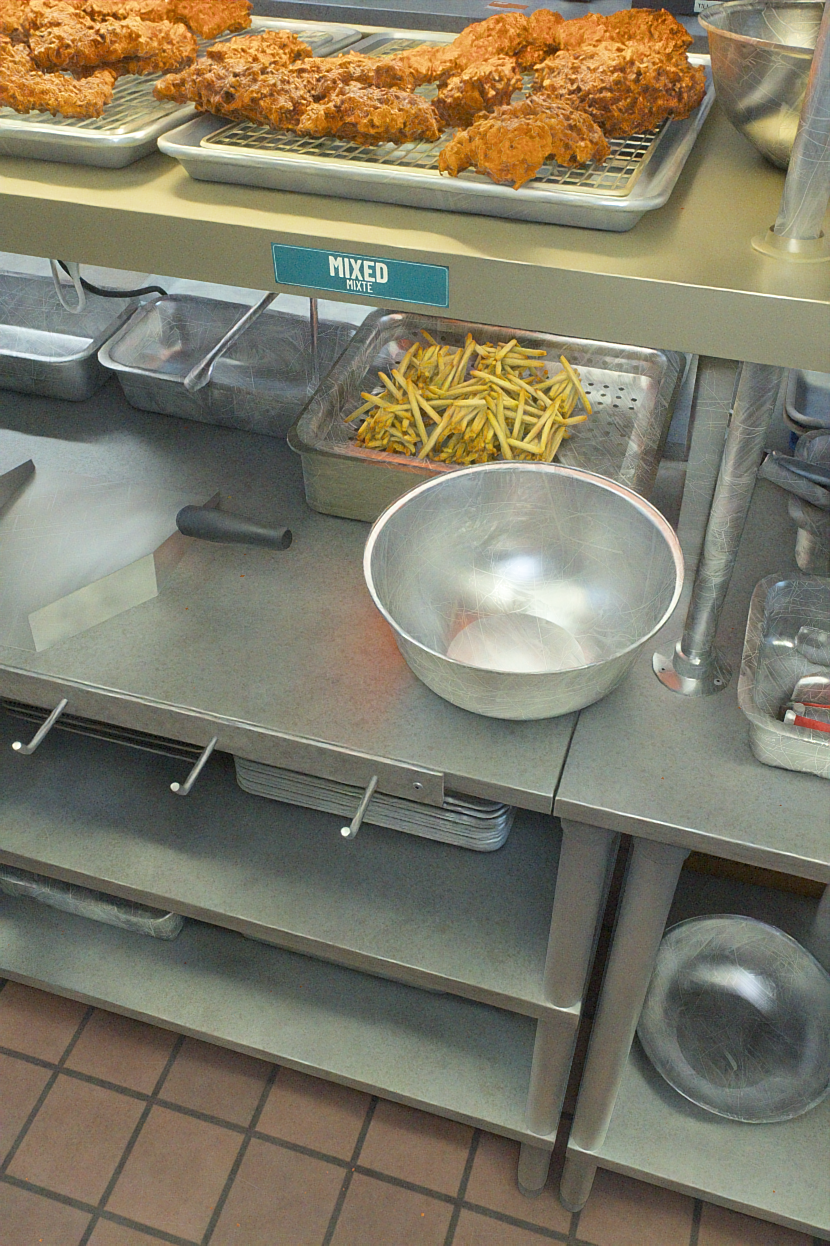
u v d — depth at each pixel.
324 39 0.997
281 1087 1.633
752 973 1.462
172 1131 1.591
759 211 0.687
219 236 0.646
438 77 0.801
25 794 1.287
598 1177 1.538
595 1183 1.533
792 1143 1.330
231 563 0.988
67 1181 1.545
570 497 0.894
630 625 0.870
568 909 0.959
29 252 0.697
